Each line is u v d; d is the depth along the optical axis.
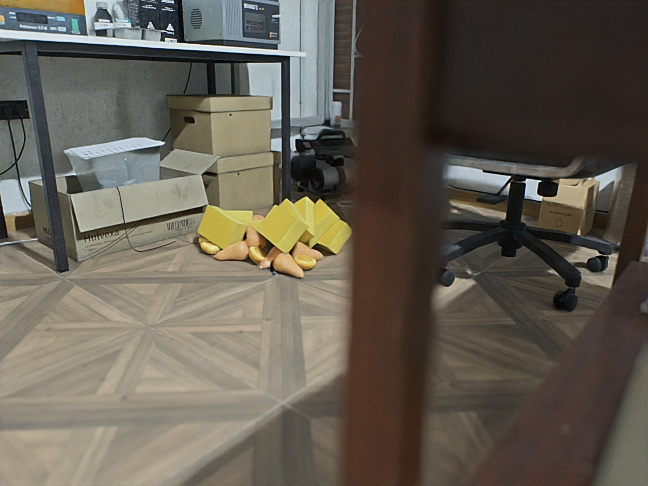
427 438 0.902
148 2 2.133
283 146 2.294
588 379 0.668
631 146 0.231
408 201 0.262
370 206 0.278
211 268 1.680
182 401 0.992
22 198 2.058
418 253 0.277
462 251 1.559
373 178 0.273
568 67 0.211
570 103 0.213
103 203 1.718
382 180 0.269
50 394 1.006
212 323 1.307
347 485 0.345
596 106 0.207
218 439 0.890
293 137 3.206
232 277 1.608
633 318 0.843
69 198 1.643
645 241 1.107
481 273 1.679
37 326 1.275
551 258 1.466
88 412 0.955
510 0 0.219
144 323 1.302
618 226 1.913
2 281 1.546
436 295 0.308
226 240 1.777
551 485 0.491
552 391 0.640
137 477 0.803
